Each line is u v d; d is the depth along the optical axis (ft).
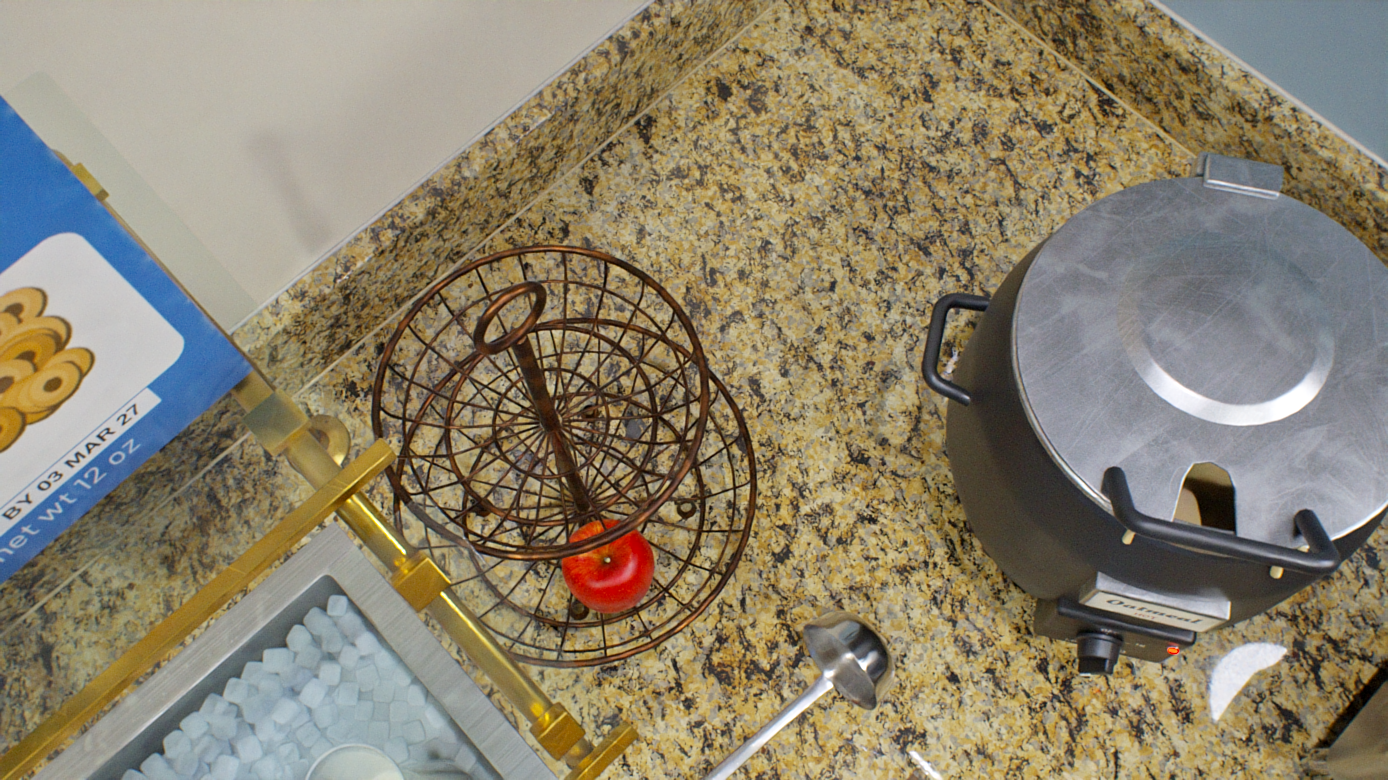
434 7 3.030
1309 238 2.721
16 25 2.238
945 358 3.589
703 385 2.623
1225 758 3.134
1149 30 3.608
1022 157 3.843
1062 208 3.768
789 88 3.974
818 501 3.435
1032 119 3.896
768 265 3.728
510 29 3.314
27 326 1.456
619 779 3.166
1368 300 2.658
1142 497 2.507
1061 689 3.215
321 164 3.131
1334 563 2.279
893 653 3.266
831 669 3.240
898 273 3.702
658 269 3.736
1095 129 3.873
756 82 3.987
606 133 3.881
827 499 3.437
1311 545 2.364
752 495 3.179
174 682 3.294
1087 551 2.655
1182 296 2.657
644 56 3.724
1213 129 3.679
